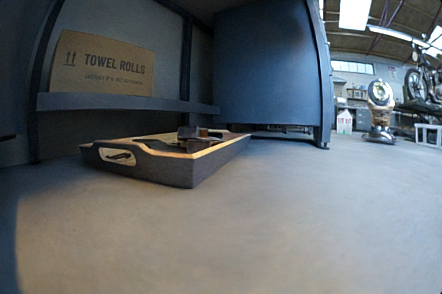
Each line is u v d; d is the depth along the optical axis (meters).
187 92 0.939
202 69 1.157
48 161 0.337
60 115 0.404
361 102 4.687
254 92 0.778
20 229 0.062
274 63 0.707
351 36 3.626
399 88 3.569
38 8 0.062
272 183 0.266
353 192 0.196
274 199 0.206
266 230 0.140
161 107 0.497
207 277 0.086
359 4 2.155
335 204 0.172
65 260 0.066
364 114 4.290
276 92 0.726
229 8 0.800
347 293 0.050
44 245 0.067
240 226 0.149
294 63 0.661
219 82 0.860
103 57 0.334
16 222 0.066
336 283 0.062
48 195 0.152
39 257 0.051
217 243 0.124
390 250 0.066
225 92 0.851
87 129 0.516
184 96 0.933
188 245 0.120
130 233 0.125
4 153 0.194
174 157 0.231
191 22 0.870
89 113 0.516
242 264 0.099
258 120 0.788
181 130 0.470
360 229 0.110
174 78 0.923
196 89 1.122
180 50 0.928
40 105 0.184
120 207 0.170
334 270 0.075
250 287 0.076
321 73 0.577
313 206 0.176
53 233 0.087
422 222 0.068
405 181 0.186
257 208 0.185
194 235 0.134
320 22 0.549
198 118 1.176
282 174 0.312
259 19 0.693
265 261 0.100
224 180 0.285
